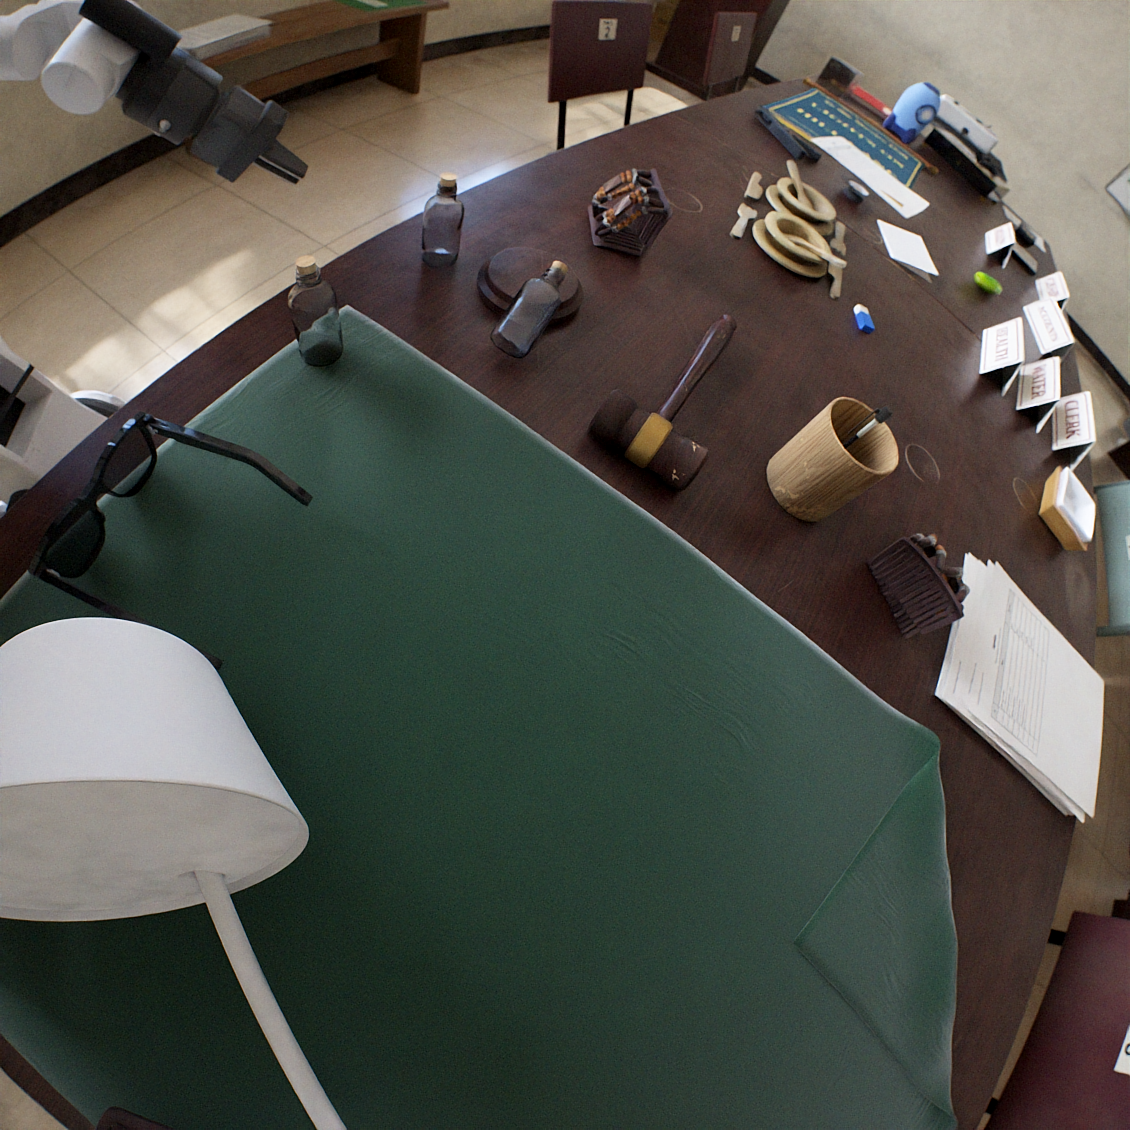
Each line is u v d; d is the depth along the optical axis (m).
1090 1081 0.406
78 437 0.437
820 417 0.442
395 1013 0.282
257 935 0.277
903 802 0.428
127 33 0.264
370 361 0.442
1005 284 1.017
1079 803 0.478
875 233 0.847
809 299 0.667
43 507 0.322
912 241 0.863
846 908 0.382
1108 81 1.810
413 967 0.296
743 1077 0.314
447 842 0.331
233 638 0.337
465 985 0.300
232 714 0.230
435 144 1.753
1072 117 2.133
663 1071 0.305
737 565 0.469
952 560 0.562
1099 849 1.457
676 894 0.356
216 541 0.355
